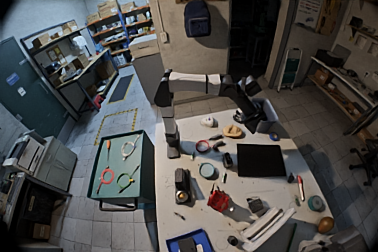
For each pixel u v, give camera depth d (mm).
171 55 1598
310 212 429
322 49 1657
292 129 1679
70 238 855
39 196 923
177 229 477
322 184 1090
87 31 2607
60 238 821
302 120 1766
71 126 2071
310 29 1432
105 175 682
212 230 464
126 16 2991
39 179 869
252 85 426
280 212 365
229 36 1499
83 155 1673
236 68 2991
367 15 745
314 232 361
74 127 2138
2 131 682
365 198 774
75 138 1931
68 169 1371
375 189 772
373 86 1059
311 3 1100
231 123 857
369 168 894
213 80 420
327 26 1344
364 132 1244
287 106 2002
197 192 589
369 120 1221
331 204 910
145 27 3084
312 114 1825
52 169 1098
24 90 1048
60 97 1832
